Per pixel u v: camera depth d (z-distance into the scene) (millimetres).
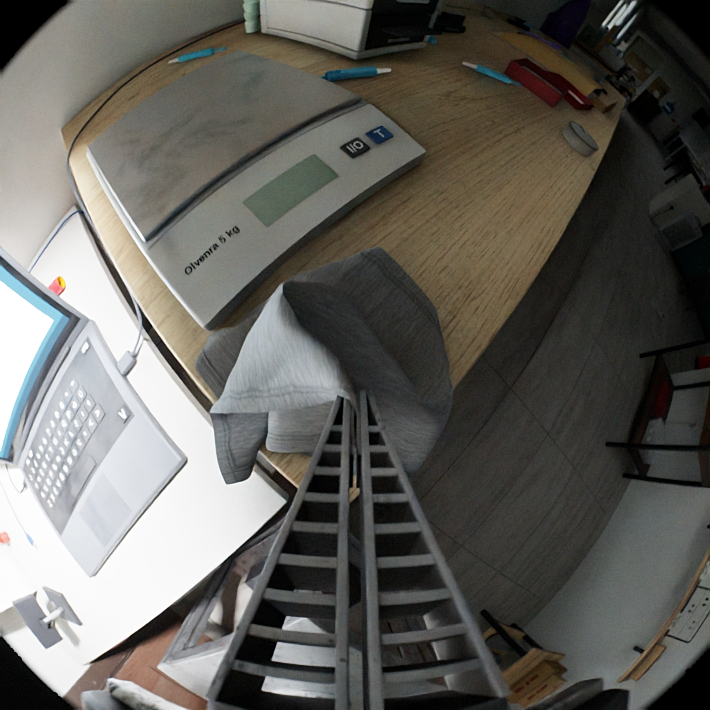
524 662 515
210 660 234
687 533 478
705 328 1575
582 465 1135
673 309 1494
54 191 227
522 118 222
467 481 1053
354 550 823
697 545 367
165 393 276
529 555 1032
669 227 1446
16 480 197
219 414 141
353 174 155
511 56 275
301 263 161
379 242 169
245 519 268
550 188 203
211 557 253
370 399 97
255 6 158
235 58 153
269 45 201
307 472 68
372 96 194
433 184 183
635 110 2748
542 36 424
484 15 341
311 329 128
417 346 148
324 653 269
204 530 258
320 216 150
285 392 119
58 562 189
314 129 149
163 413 273
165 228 128
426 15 164
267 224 142
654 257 1538
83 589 191
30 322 174
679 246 1420
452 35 259
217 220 135
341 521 56
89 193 148
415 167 183
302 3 139
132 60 160
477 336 168
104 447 238
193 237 132
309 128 149
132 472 241
